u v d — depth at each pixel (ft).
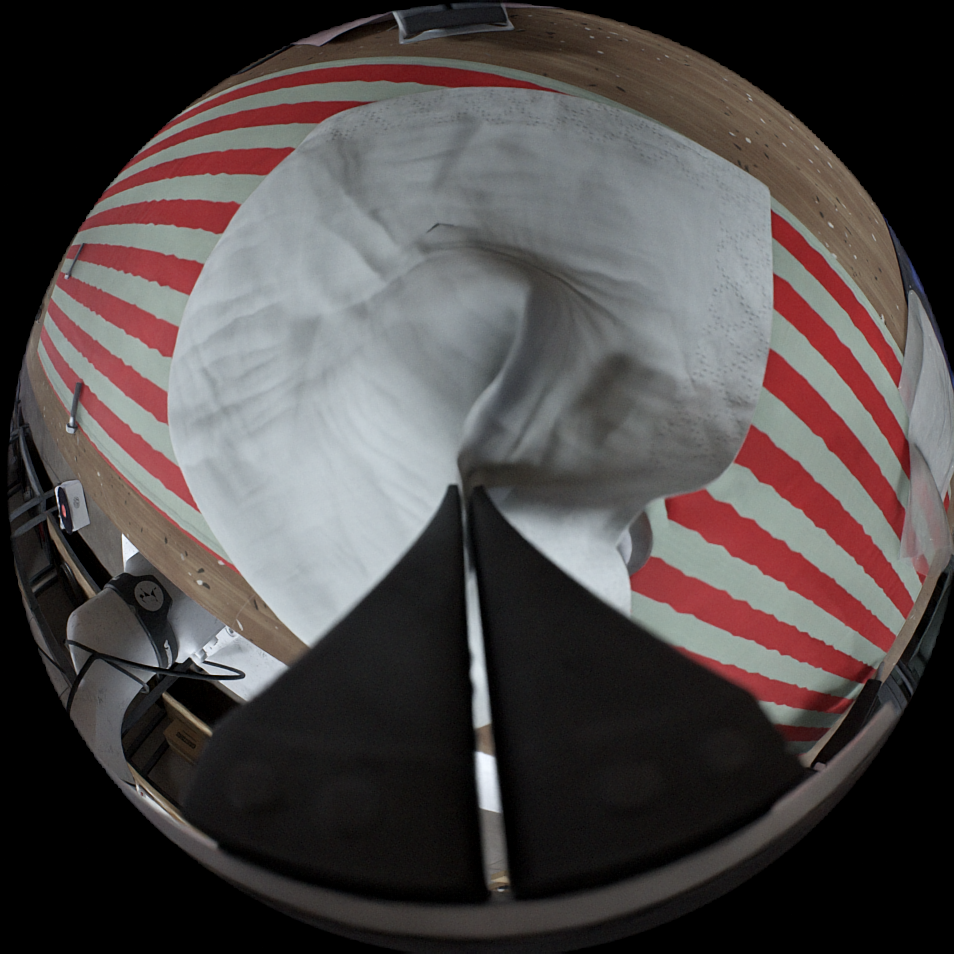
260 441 0.389
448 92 0.308
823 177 0.258
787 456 0.399
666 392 0.373
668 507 0.426
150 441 0.471
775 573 0.440
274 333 0.386
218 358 0.364
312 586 0.420
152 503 0.501
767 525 0.424
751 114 0.250
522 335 0.254
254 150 0.339
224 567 0.515
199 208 0.366
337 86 0.304
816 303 0.339
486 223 0.358
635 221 0.346
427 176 0.350
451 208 0.359
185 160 0.331
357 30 0.235
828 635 0.461
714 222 0.332
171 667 4.939
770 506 0.418
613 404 0.362
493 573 0.172
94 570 4.688
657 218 0.342
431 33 0.254
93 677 0.498
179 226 0.374
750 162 0.294
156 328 0.422
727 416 0.338
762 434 0.396
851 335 0.339
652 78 0.267
